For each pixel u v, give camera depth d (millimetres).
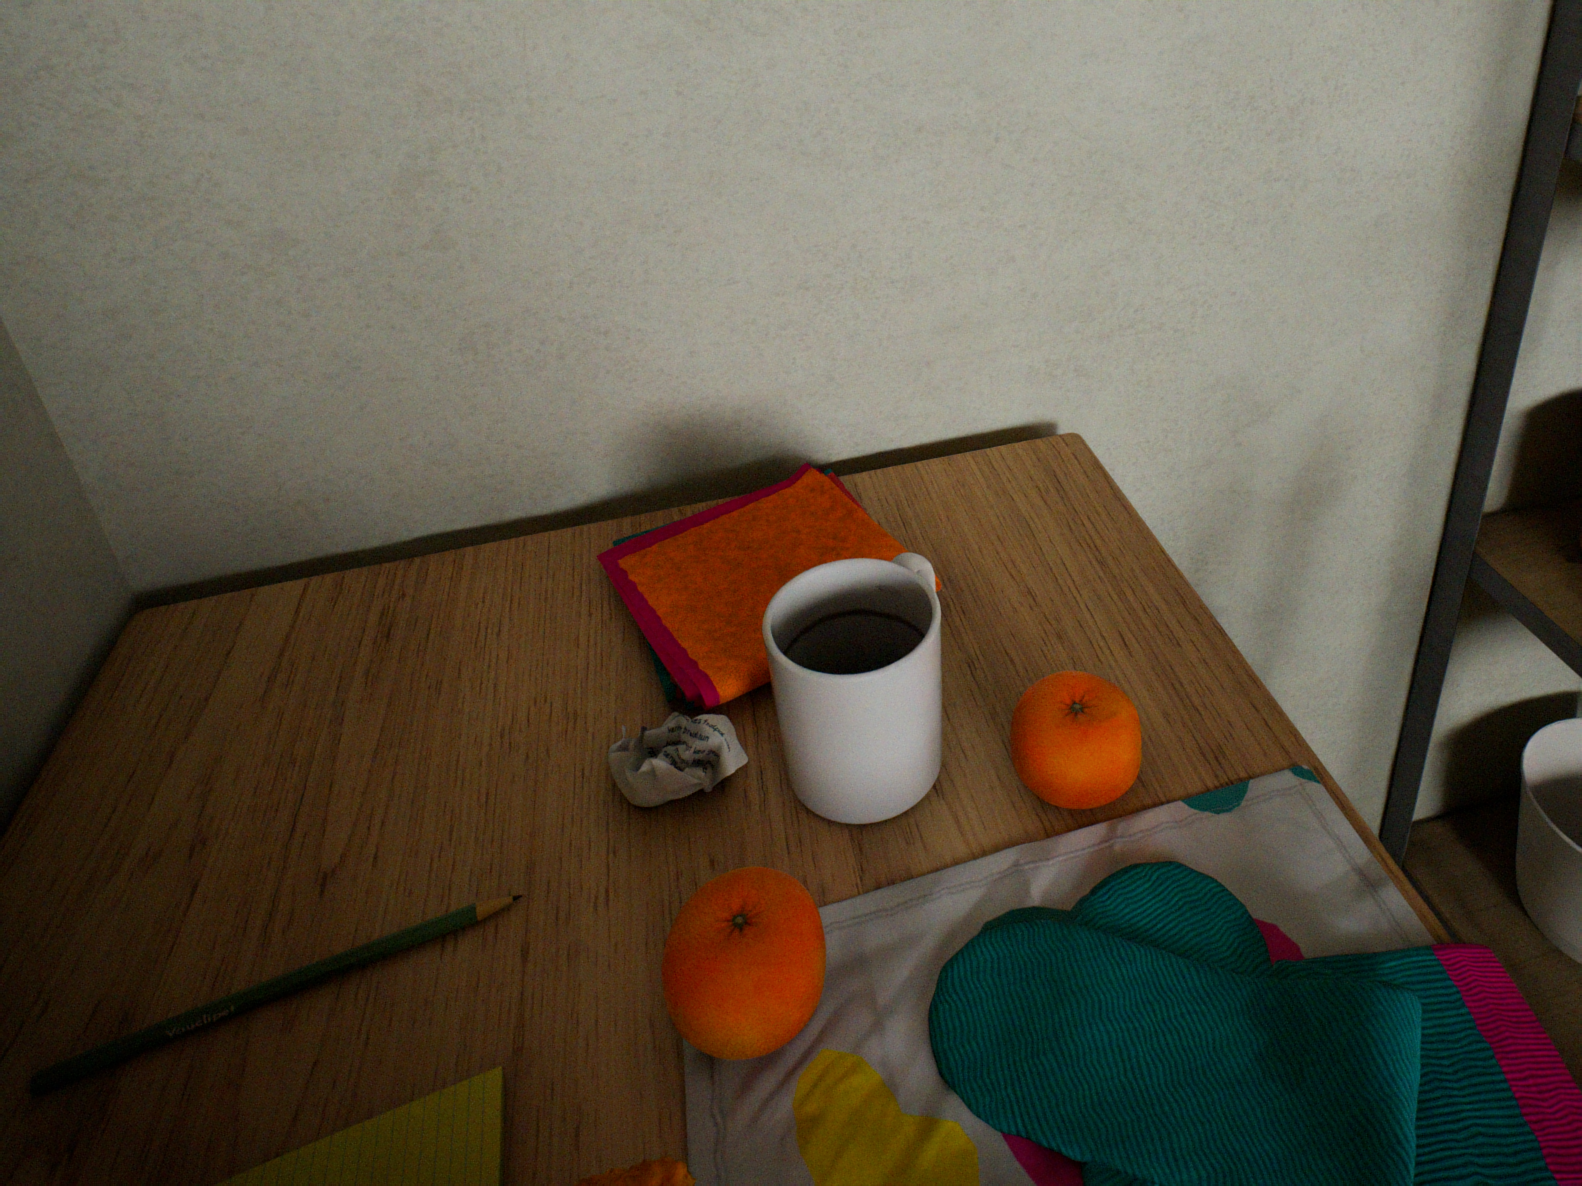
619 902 474
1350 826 496
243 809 524
